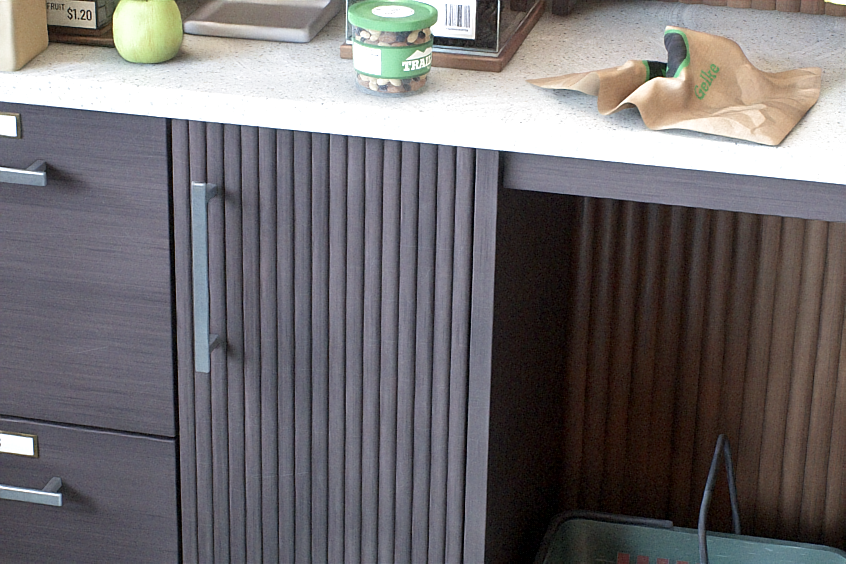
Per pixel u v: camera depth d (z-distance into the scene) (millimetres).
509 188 2278
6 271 2441
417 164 2276
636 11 2606
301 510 2465
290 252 2349
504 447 2475
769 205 2215
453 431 2381
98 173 2368
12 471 2540
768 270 2742
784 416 2813
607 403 2868
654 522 2656
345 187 2306
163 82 2311
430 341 2349
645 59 2424
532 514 2736
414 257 2316
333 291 2353
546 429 2772
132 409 2469
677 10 2614
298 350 2390
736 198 2220
